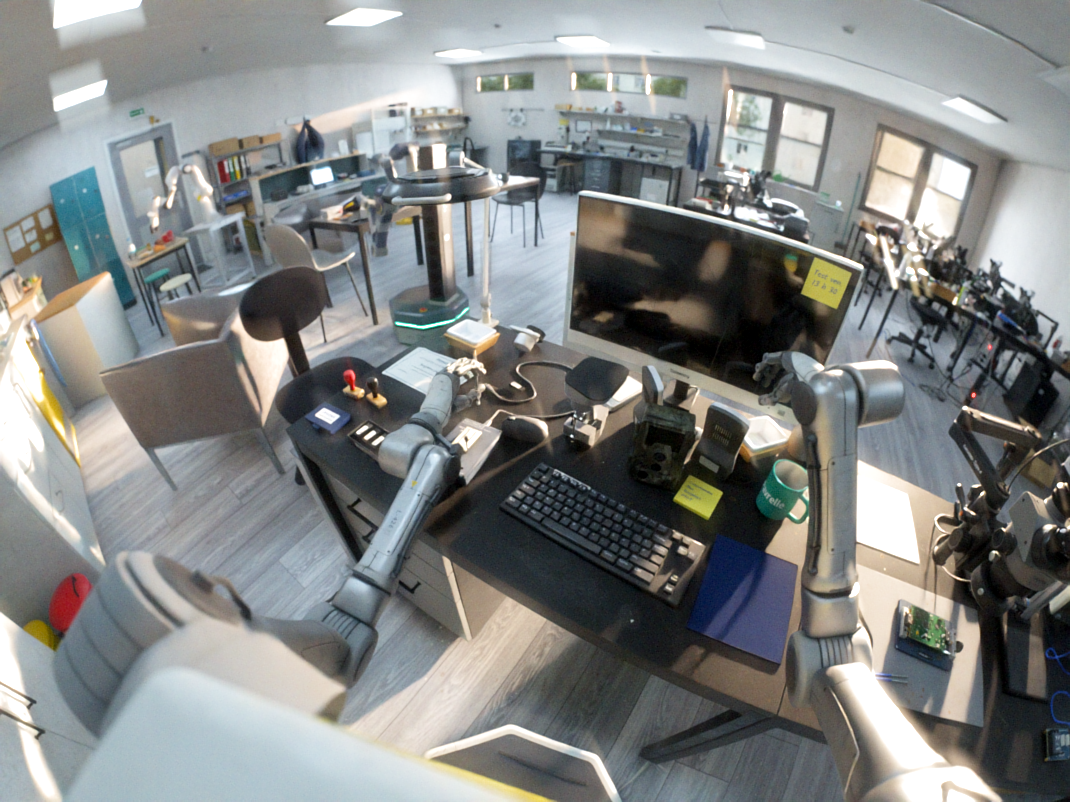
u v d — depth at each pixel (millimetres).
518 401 956
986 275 3173
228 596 1225
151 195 3468
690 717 998
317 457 822
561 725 1002
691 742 650
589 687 1094
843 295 557
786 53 2964
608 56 5334
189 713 79
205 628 143
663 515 716
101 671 105
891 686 417
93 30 877
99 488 1515
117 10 826
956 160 3243
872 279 4609
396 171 6067
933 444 1925
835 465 374
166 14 1233
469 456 784
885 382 356
